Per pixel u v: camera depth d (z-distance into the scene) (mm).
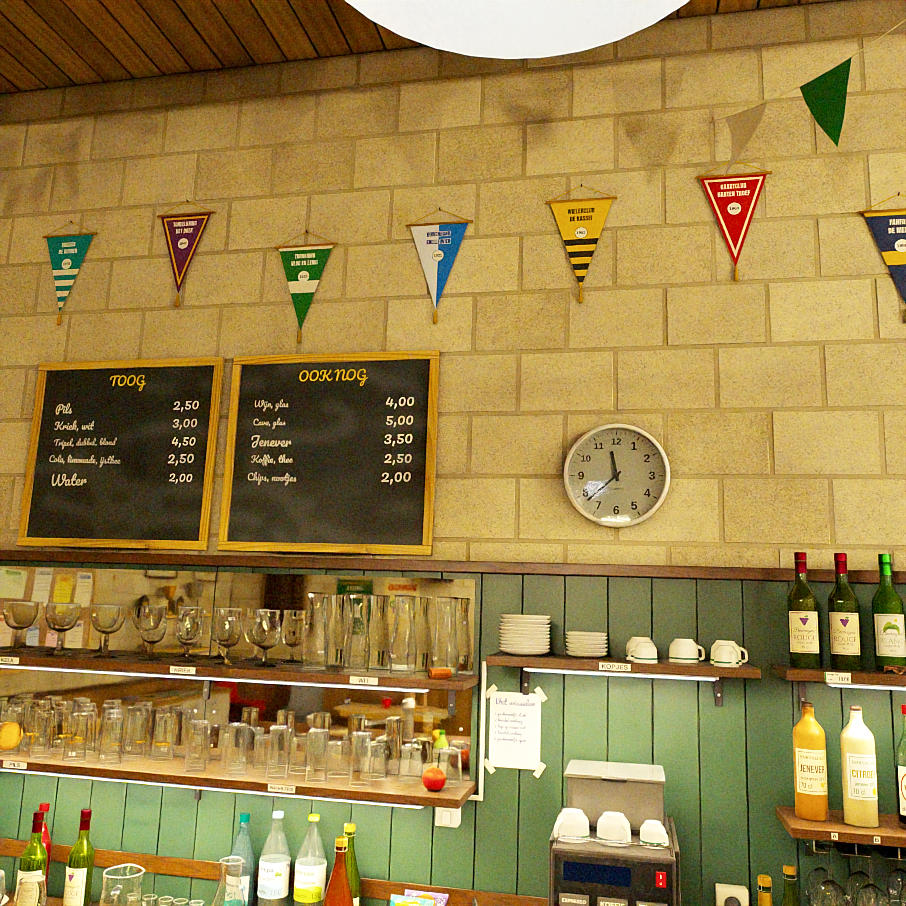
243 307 2906
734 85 2677
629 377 2576
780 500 2416
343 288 2840
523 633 2286
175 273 2978
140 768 2442
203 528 2763
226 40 2950
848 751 2090
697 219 2621
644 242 2644
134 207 3082
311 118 2989
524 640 2281
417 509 2629
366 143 2923
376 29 2873
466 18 659
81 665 2500
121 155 3135
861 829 2025
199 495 2797
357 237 2862
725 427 2488
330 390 2767
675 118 2699
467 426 2657
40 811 2489
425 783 2274
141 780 2395
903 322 2435
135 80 3189
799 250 2537
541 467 2582
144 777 2394
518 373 2654
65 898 2457
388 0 632
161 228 3038
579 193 2721
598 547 2500
